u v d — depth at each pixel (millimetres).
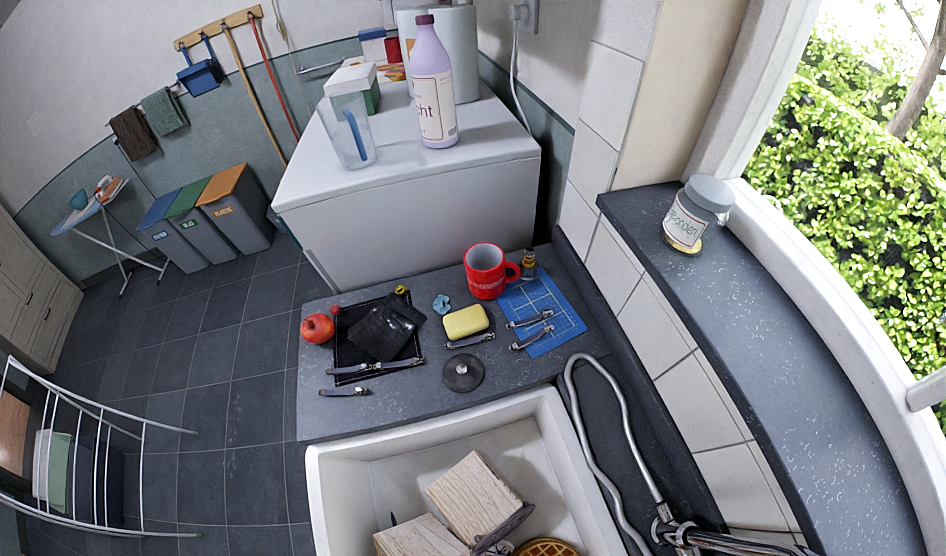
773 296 325
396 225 569
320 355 516
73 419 736
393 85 811
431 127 496
